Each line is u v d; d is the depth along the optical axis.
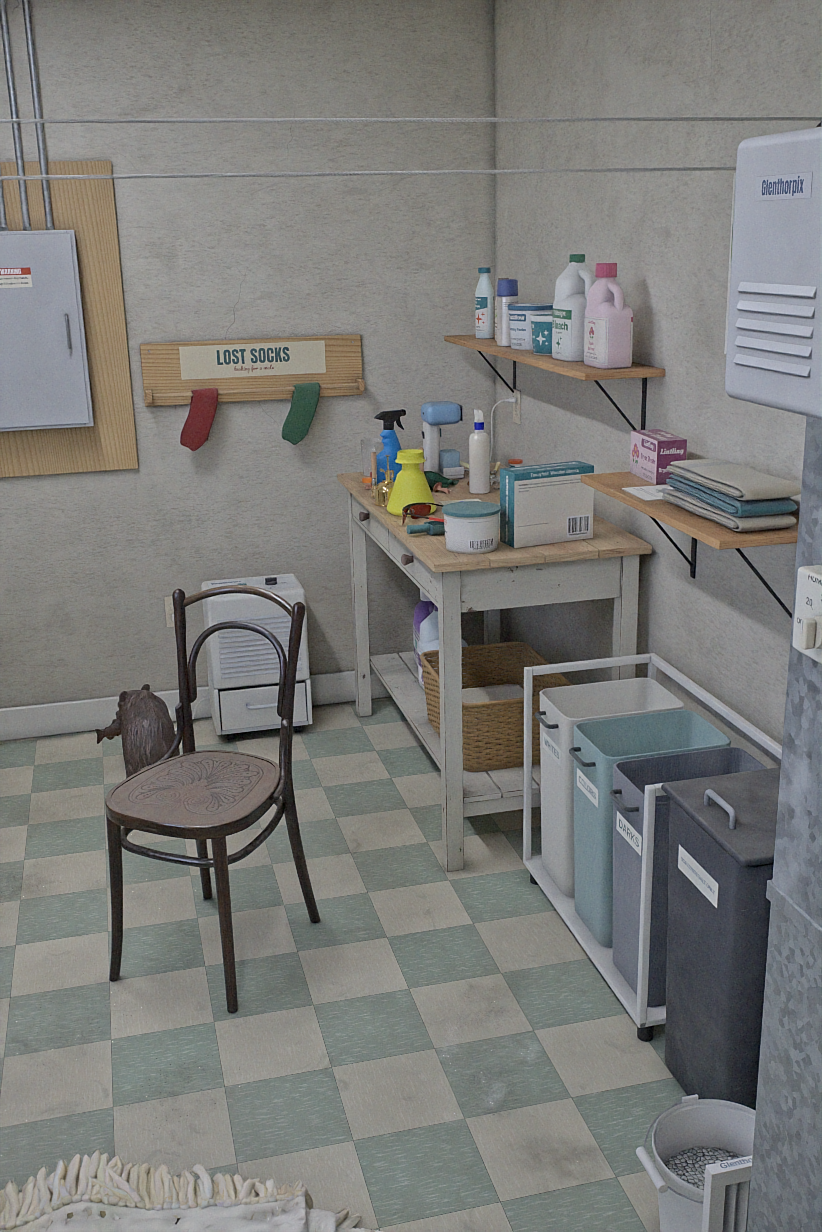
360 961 2.989
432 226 4.238
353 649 4.611
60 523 4.213
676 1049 2.521
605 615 3.641
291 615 2.903
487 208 4.267
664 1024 2.725
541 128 3.773
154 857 2.787
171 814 2.753
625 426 3.372
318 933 3.113
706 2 2.731
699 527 2.477
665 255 3.041
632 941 2.704
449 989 2.870
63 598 4.289
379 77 4.058
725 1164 1.779
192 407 4.133
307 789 3.923
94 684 4.403
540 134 3.786
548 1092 2.520
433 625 4.068
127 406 4.139
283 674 2.941
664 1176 2.033
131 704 3.908
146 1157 2.369
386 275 4.247
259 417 4.278
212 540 4.361
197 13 3.870
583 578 3.250
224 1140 2.408
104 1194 2.023
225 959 2.779
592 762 2.805
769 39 2.499
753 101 2.580
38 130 3.790
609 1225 2.180
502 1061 2.617
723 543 2.372
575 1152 2.354
